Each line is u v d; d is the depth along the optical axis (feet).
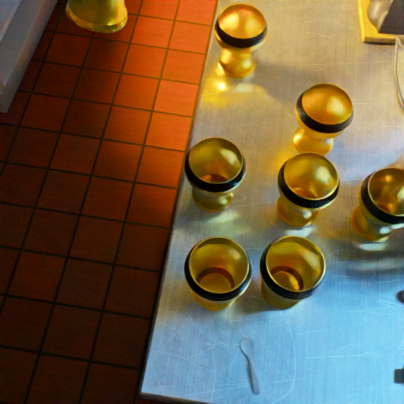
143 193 6.052
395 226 2.416
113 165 6.199
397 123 3.013
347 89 3.106
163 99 6.635
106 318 5.415
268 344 2.444
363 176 2.853
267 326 2.480
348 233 2.703
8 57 6.272
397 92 3.110
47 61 6.831
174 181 6.135
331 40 3.266
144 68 6.840
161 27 7.153
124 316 5.431
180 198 2.757
